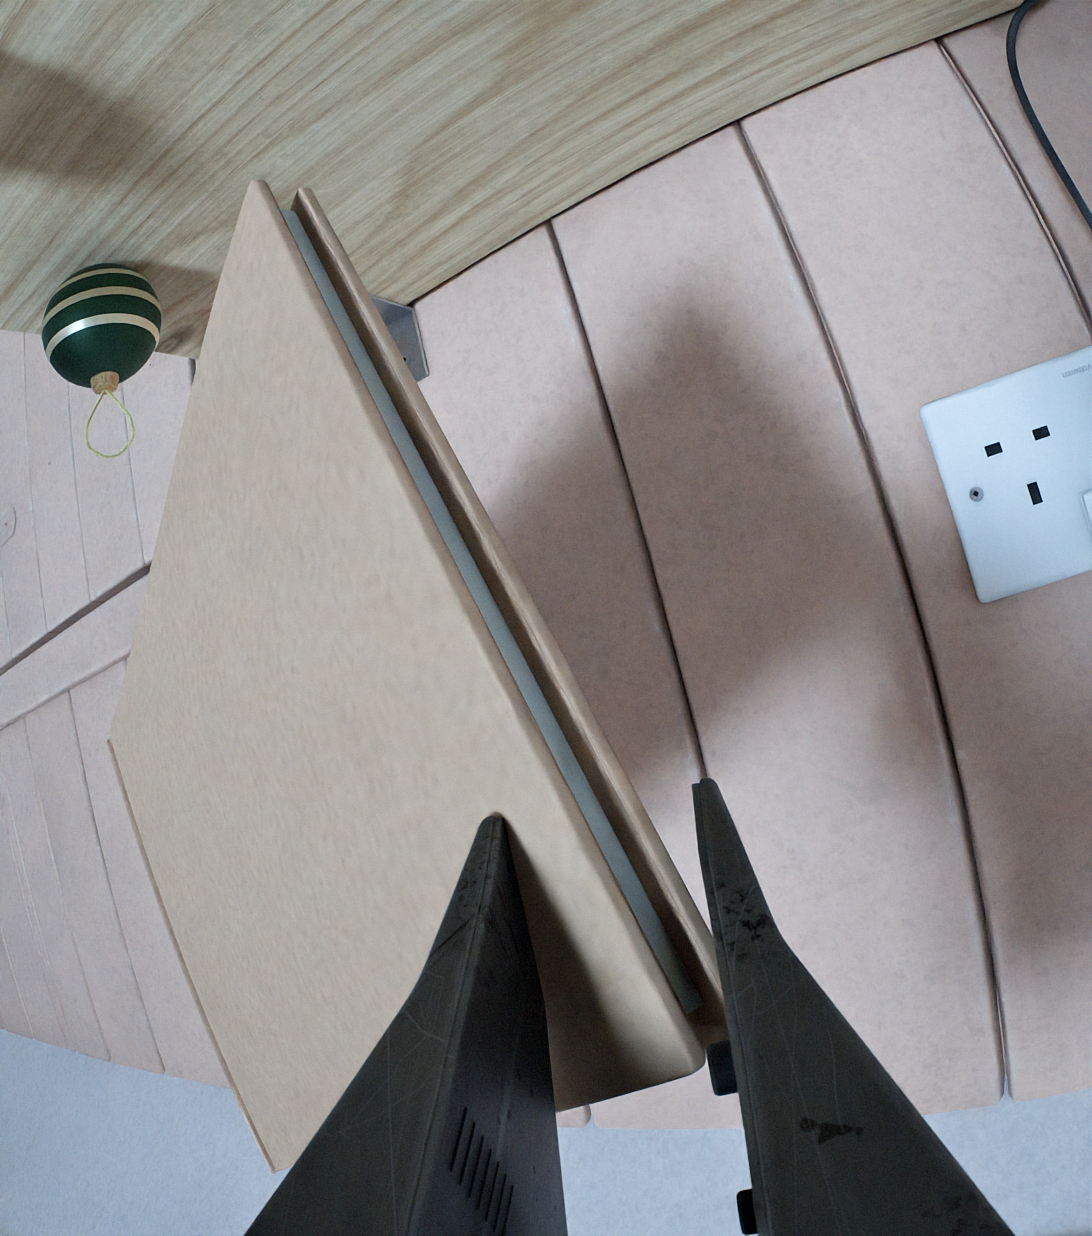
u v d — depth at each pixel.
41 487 0.806
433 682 0.130
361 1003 0.178
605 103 0.376
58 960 0.880
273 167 0.364
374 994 0.171
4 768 0.922
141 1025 0.779
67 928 0.855
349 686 0.154
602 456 0.471
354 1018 0.183
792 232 0.405
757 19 0.325
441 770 0.133
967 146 0.348
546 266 0.485
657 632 0.459
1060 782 0.347
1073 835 0.343
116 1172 0.692
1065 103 0.316
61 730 0.822
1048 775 0.350
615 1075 0.111
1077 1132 0.318
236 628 0.197
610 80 0.359
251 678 0.194
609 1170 0.462
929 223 0.365
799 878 0.419
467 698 0.124
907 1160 0.064
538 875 0.117
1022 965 0.355
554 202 0.457
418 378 0.535
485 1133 0.092
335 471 0.145
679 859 0.456
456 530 0.139
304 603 0.164
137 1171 0.679
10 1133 0.843
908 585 0.393
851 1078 0.073
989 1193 0.325
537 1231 0.100
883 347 0.384
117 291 0.370
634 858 0.118
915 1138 0.065
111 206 0.349
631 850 0.118
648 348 0.452
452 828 0.133
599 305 0.467
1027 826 0.356
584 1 0.301
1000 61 0.330
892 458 0.386
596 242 0.466
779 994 0.084
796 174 0.399
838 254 0.392
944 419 0.362
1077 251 0.326
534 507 0.496
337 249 0.160
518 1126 0.102
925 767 0.383
